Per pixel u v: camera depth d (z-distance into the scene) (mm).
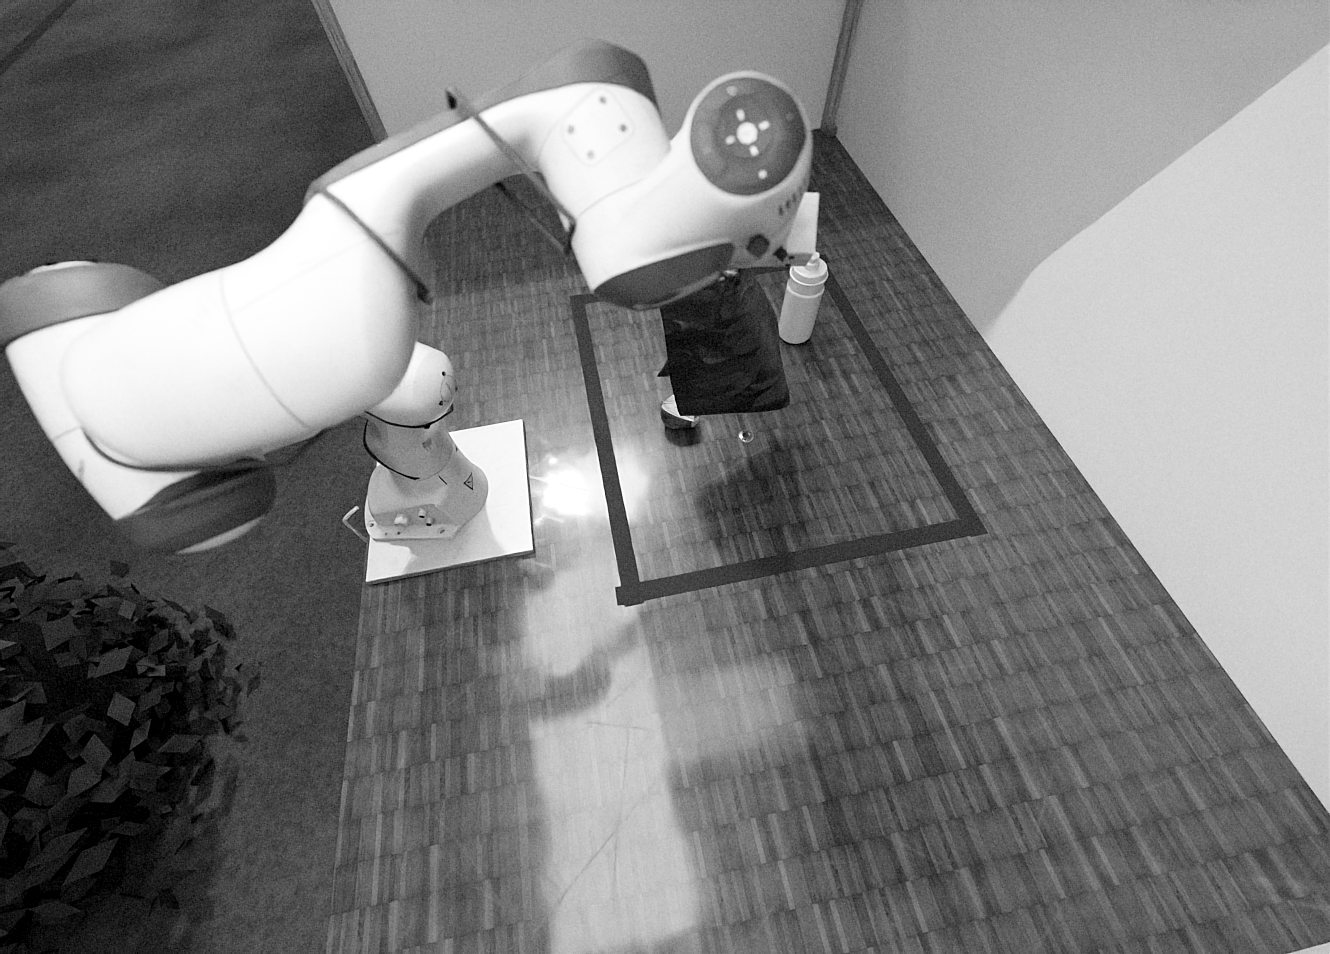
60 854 1147
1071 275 933
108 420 301
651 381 1151
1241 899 665
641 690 825
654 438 1072
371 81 1345
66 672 1360
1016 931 659
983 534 933
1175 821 709
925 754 763
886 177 1413
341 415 357
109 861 1420
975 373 1121
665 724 799
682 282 384
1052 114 913
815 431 1063
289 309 311
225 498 392
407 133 347
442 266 1387
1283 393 673
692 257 373
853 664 831
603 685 831
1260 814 709
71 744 1295
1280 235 648
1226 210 696
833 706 801
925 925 666
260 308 307
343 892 710
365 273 328
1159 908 664
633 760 776
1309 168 612
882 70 1347
